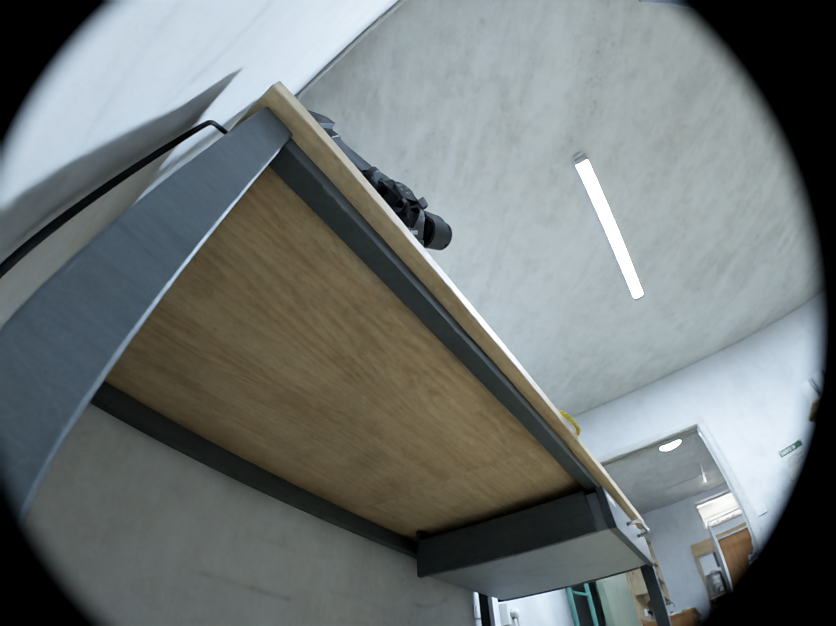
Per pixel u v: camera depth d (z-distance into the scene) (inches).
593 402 138.11
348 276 20.20
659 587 39.45
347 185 16.98
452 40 66.49
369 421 28.90
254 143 12.27
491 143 79.11
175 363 24.71
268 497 35.60
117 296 5.90
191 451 29.21
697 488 213.11
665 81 69.07
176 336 23.09
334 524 38.49
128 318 5.89
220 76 11.91
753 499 88.76
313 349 23.81
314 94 72.76
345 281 20.41
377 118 75.96
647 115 73.89
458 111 74.99
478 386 26.18
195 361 24.57
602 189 85.23
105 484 24.71
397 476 34.64
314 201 16.25
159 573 24.53
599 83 70.43
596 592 102.03
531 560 36.80
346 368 24.97
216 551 28.86
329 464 33.22
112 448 26.37
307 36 19.58
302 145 15.81
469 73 70.26
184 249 7.62
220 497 31.65
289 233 18.53
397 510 39.69
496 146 79.51
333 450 31.66
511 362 24.60
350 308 21.64
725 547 170.35
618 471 191.47
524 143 78.96
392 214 18.55
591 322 112.19
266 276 20.19
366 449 31.54
